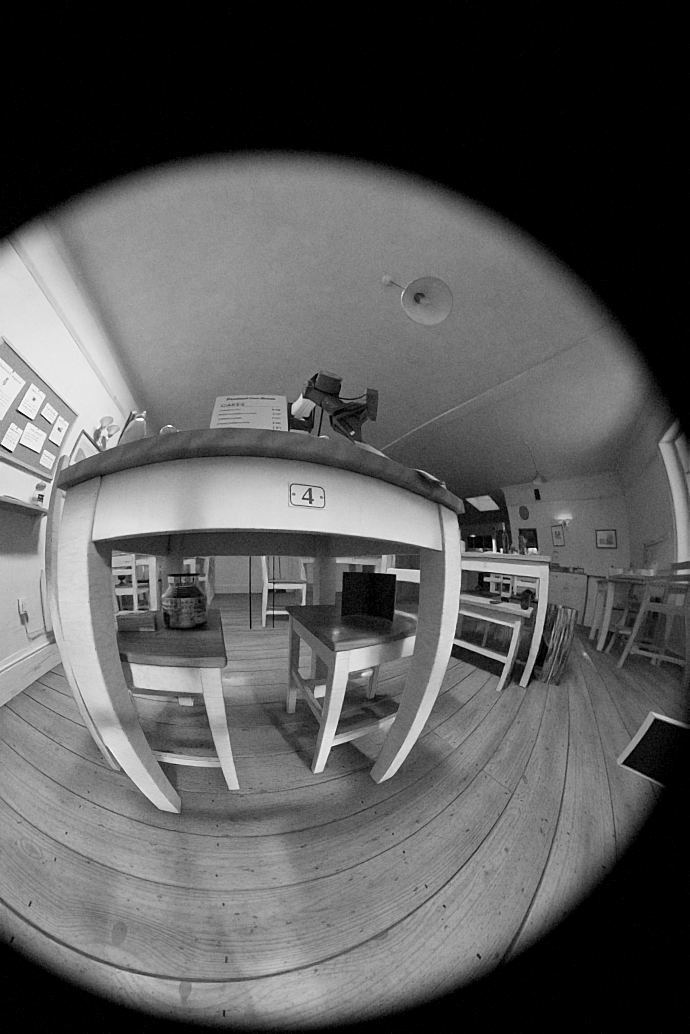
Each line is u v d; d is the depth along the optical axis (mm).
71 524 171
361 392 1501
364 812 248
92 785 194
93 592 202
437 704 657
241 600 3973
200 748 570
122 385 841
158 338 456
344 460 213
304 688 650
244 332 649
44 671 616
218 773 457
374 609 609
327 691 446
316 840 183
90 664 194
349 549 711
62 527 167
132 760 214
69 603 181
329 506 237
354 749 550
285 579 2375
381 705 797
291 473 225
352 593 614
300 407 507
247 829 233
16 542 414
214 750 572
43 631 708
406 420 1771
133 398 1200
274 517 228
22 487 345
